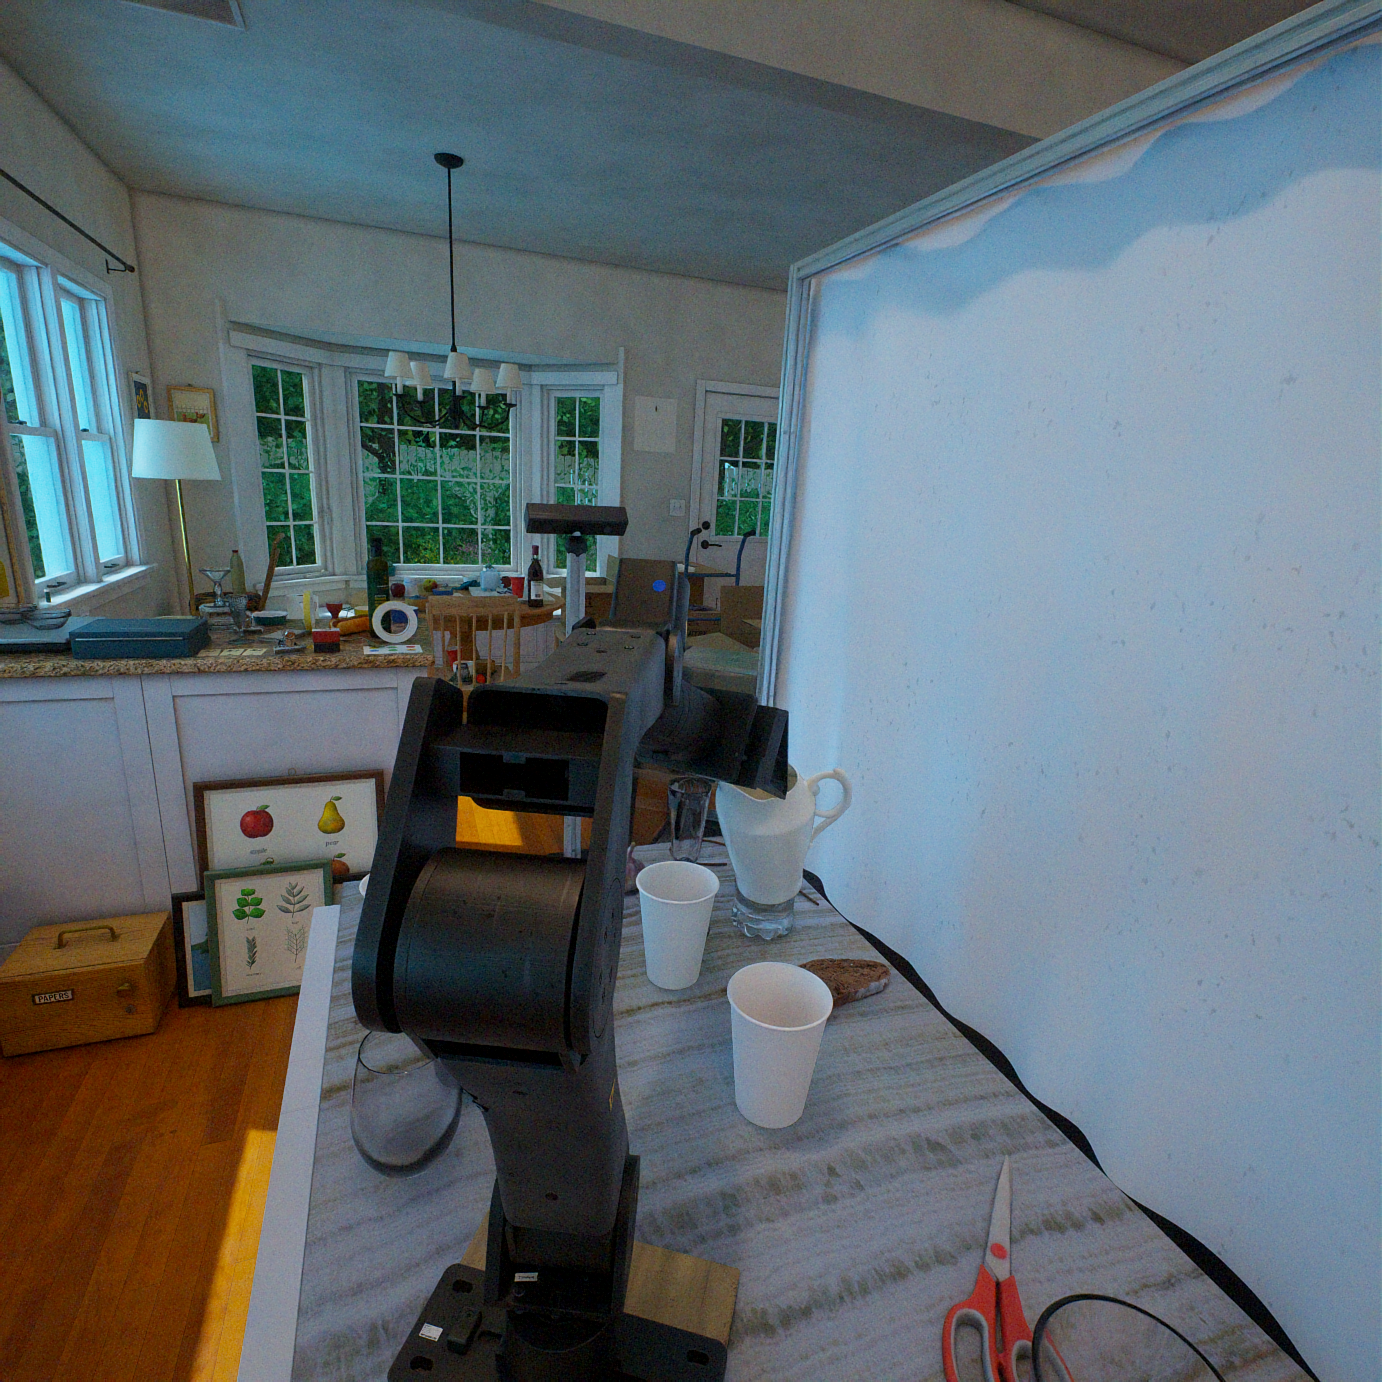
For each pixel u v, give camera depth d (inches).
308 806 82.42
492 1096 12.37
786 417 40.55
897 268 32.85
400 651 83.38
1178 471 21.86
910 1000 32.74
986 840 29.73
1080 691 25.19
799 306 39.38
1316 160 18.11
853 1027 30.88
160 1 92.68
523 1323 16.66
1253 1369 19.33
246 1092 68.69
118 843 78.26
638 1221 22.28
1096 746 24.68
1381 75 16.96
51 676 71.51
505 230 173.78
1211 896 21.33
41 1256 53.79
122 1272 53.04
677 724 22.64
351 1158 23.79
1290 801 19.74
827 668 40.53
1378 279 17.33
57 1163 60.85
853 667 37.15
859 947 36.35
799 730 42.78
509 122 120.26
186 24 98.01
